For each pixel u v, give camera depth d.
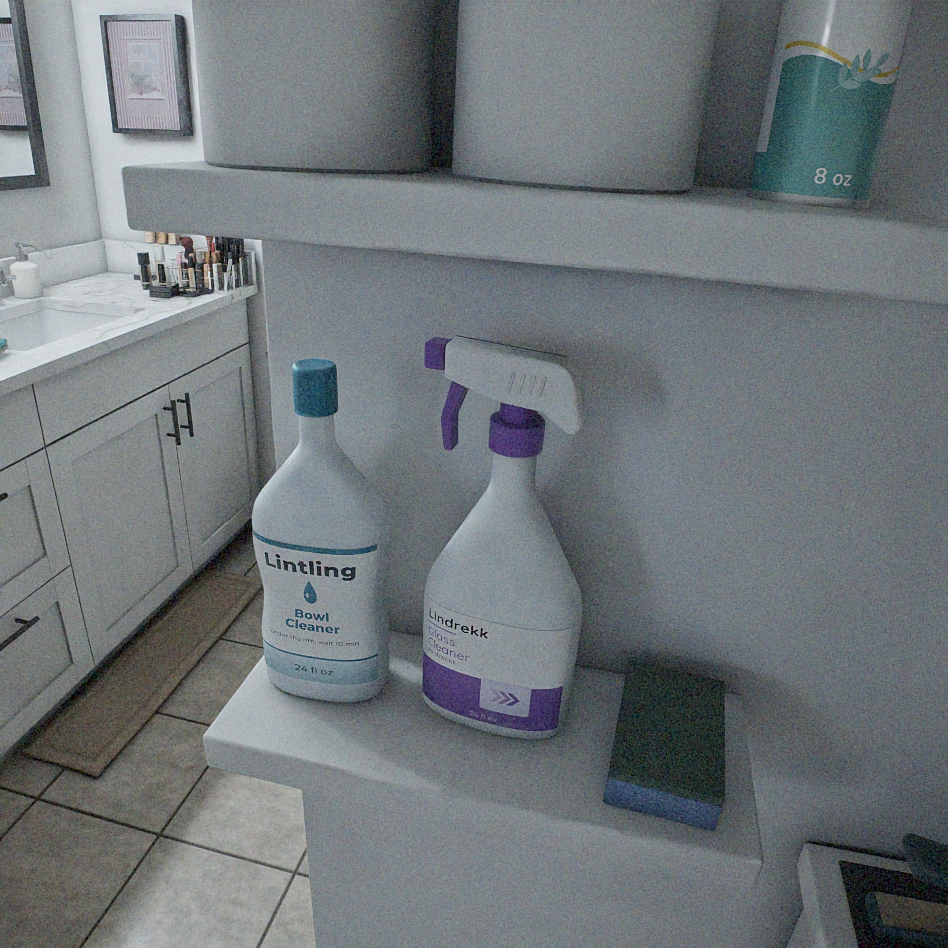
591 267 0.305
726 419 0.469
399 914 0.768
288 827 1.544
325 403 0.440
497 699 0.484
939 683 0.511
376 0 0.312
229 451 2.350
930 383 0.431
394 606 0.594
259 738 0.488
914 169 0.388
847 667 0.523
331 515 0.457
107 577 1.833
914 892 0.548
